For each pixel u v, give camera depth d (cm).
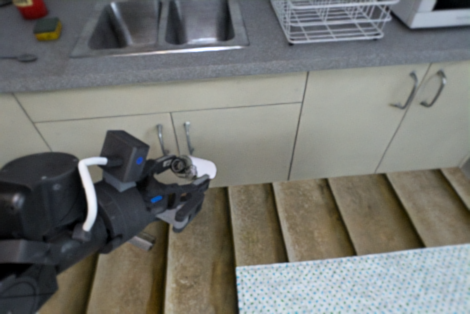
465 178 83.3
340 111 107.6
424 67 97.0
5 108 93.1
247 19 104.0
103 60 87.8
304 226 74.4
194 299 63.5
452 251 69.2
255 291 64.0
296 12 107.0
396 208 77.4
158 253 70.4
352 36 94.7
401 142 123.3
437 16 92.7
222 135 110.7
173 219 35.2
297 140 116.6
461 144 128.0
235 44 92.0
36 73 83.8
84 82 84.7
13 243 22.7
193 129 107.2
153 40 127.9
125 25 122.5
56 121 98.8
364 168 134.0
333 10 107.6
